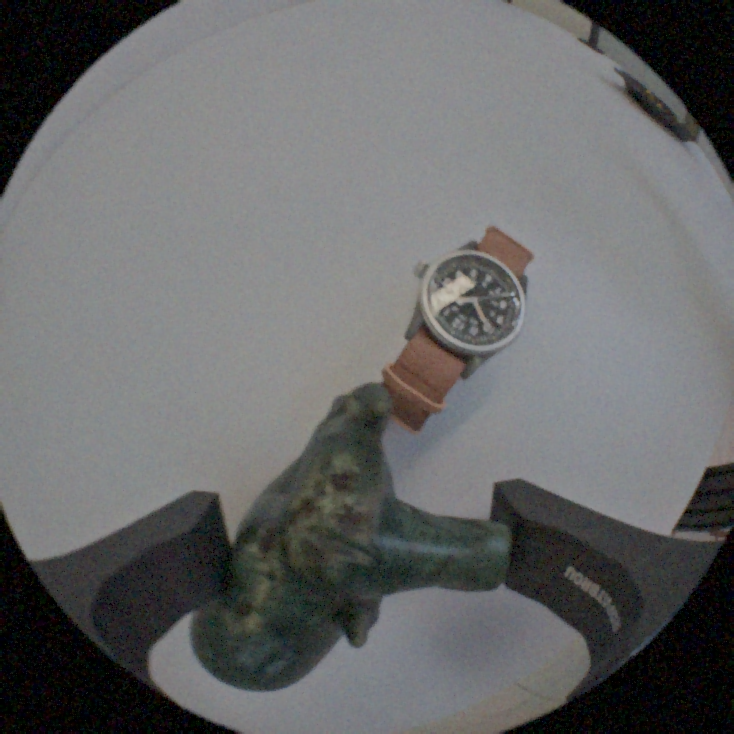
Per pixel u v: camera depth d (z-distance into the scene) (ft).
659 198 0.669
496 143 0.676
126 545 0.177
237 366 0.544
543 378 0.539
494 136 0.683
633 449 0.503
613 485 0.488
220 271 0.588
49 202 0.691
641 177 0.686
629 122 0.782
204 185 0.644
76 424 0.512
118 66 0.699
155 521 0.221
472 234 0.606
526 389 0.535
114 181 0.672
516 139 0.684
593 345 0.554
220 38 0.931
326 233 0.605
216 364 0.545
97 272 0.597
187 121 0.719
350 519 0.213
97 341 0.556
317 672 0.405
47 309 0.579
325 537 0.210
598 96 0.812
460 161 0.655
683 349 0.552
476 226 0.611
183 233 0.612
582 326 0.562
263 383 0.538
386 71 0.758
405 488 0.498
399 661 0.414
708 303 0.586
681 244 0.630
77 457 0.495
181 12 0.595
